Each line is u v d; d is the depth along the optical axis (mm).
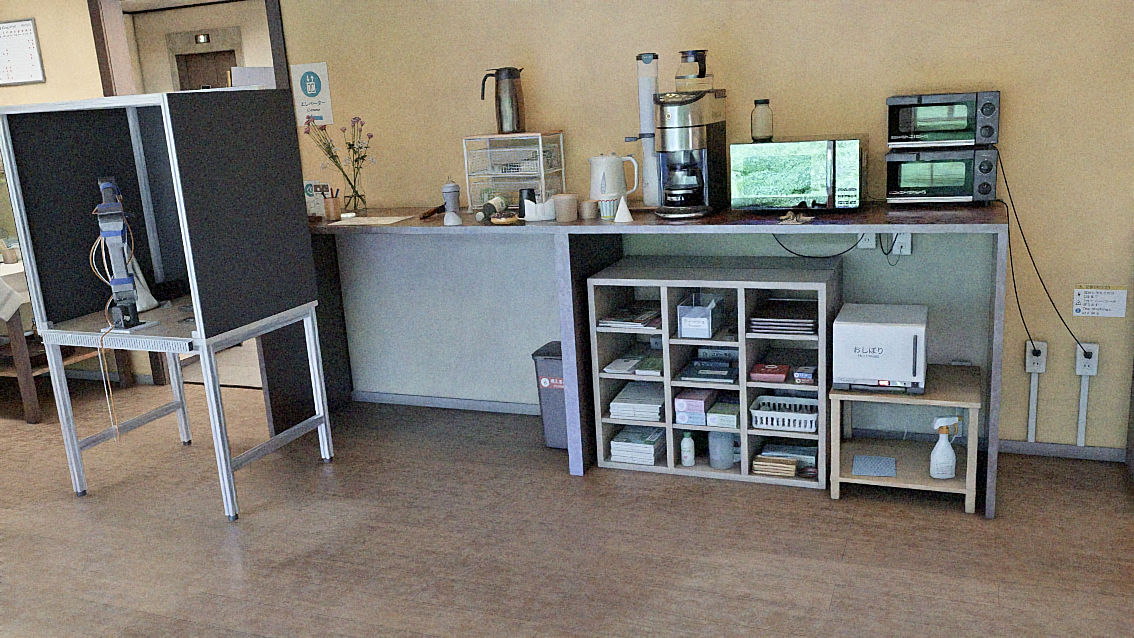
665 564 3025
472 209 4078
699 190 3478
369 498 3674
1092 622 2568
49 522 3646
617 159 3826
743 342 3475
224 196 3420
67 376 5682
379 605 2891
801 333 3398
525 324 4406
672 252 4046
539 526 3345
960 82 3465
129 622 2887
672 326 3626
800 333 3399
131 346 3482
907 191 3427
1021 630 2553
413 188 4458
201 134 3309
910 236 3633
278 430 4354
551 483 3704
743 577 2916
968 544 3026
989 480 3160
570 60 4011
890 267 3718
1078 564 2865
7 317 4637
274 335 4307
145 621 2887
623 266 3839
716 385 3560
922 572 2877
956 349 3698
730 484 3588
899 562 2944
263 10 8773
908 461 3479
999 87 3420
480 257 4410
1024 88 3391
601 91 3993
